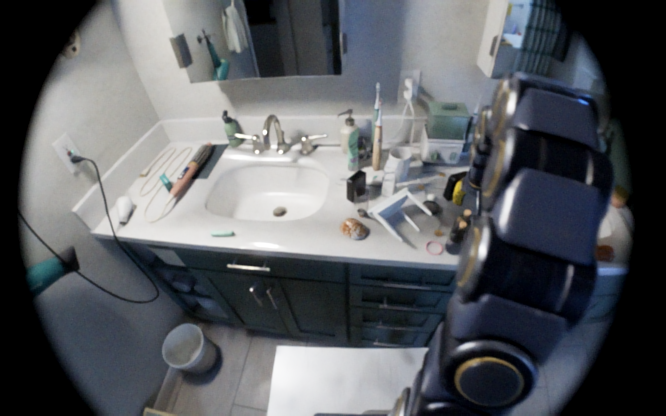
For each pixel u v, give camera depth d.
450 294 0.809
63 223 0.736
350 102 0.972
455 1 0.694
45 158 0.659
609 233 0.710
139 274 1.067
